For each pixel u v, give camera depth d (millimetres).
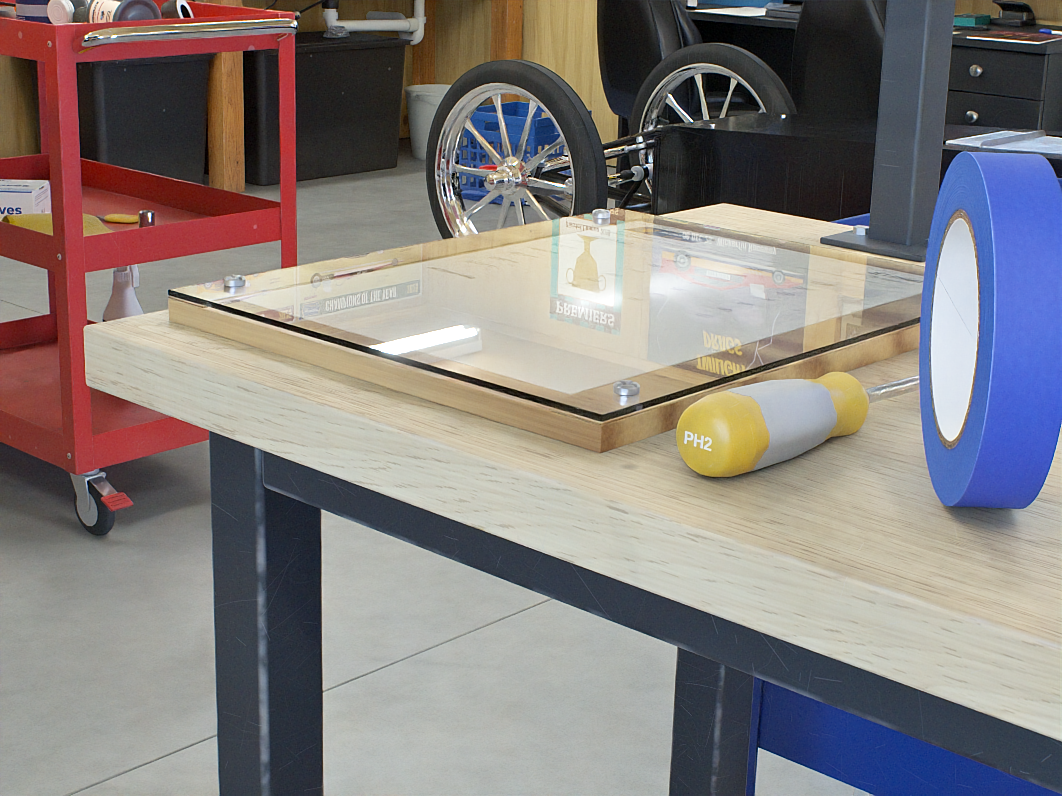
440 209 4331
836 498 626
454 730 2374
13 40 2821
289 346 782
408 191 6278
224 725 883
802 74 4726
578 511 631
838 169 3783
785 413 650
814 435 665
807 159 3832
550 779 2253
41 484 3254
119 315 3393
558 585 703
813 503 621
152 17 2938
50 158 2808
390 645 2627
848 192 3776
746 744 1201
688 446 638
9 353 3629
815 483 641
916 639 544
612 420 668
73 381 2894
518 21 7011
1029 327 552
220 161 6101
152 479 3298
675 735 1197
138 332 818
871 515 611
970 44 4993
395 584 2850
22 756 2269
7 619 2675
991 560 573
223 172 6101
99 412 3261
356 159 6590
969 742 585
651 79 4800
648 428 686
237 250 5252
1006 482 580
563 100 4003
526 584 715
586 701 2468
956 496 599
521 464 652
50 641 2605
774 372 743
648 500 619
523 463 654
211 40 2955
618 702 2467
